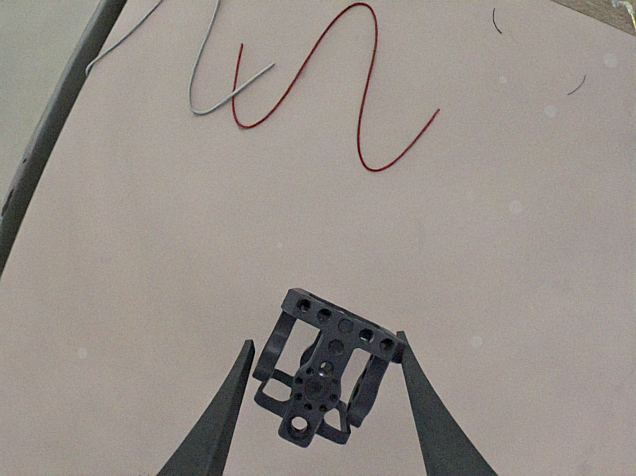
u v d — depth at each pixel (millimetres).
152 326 259
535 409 246
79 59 290
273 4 283
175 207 267
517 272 256
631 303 251
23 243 268
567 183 261
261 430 249
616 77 269
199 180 269
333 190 265
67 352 258
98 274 264
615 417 243
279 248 262
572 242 257
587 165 262
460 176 264
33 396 255
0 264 285
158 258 264
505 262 257
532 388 247
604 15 275
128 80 279
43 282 264
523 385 248
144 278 262
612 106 267
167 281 262
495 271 256
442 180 264
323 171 267
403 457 245
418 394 134
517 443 243
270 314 257
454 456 107
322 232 262
